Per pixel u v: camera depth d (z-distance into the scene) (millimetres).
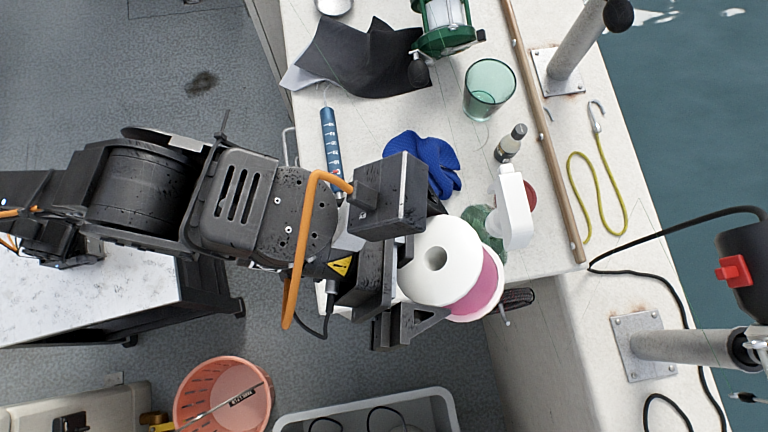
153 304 970
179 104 1719
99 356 1459
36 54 1758
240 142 1684
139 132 297
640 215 834
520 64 823
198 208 279
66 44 1775
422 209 243
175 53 1780
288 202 257
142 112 1704
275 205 254
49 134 1667
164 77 1749
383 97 803
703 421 738
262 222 250
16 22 1795
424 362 1488
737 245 370
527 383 1163
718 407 738
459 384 1473
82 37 1786
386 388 1462
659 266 808
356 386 1460
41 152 1646
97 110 1700
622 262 808
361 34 818
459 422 1441
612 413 736
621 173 856
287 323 248
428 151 735
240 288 1534
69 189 301
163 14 1829
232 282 1539
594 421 754
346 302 344
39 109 1693
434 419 1433
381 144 780
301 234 220
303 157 768
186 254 279
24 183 363
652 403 743
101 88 1727
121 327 1277
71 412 1052
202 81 1750
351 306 354
